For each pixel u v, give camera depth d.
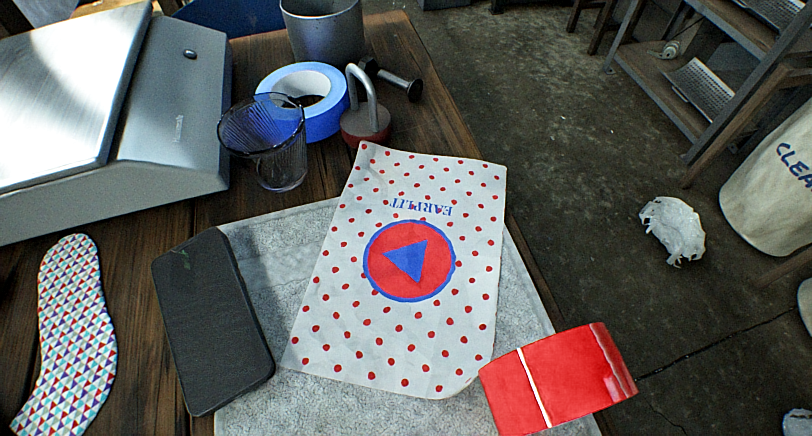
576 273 1.229
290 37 0.482
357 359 0.305
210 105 0.417
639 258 1.257
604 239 1.300
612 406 1.002
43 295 0.335
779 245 1.184
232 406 0.284
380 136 0.429
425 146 0.442
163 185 0.357
